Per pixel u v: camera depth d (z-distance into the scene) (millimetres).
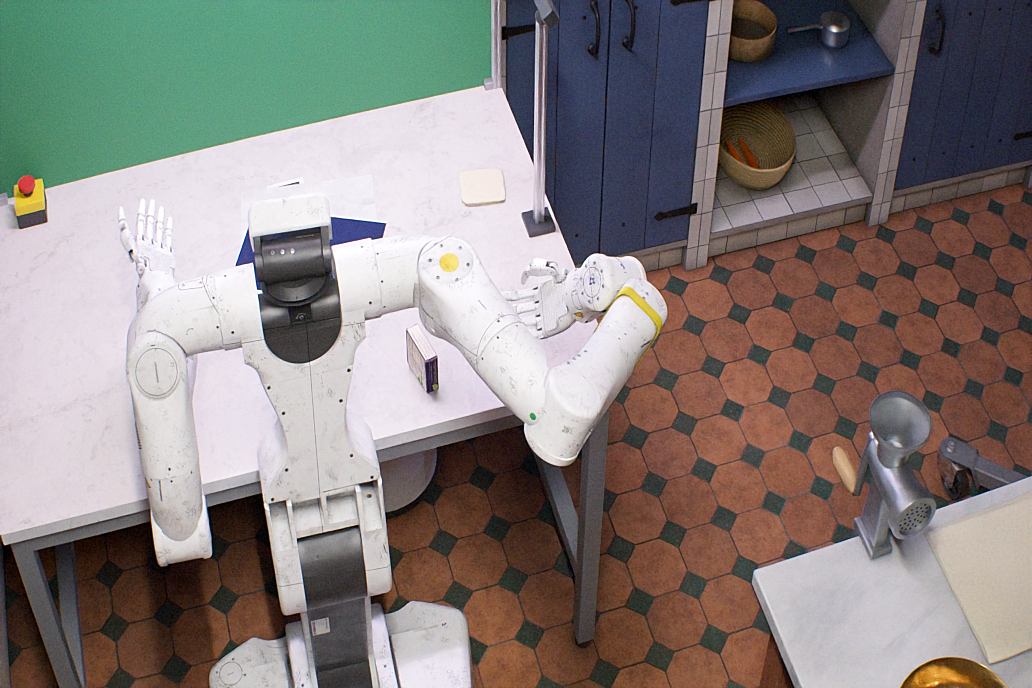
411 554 3425
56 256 2943
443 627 2832
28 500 2533
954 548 2323
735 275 4029
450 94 3279
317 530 2317
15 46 2850
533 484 3561
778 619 2250
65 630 3000
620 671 3221
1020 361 3824
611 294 2269
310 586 2339
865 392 3752
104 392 2702
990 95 3996
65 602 3046
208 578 3373
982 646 2205
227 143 3326
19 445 2616
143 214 2594
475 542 3449
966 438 3650
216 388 2711
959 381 3777
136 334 2072
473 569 3399
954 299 3975
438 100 3264
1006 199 4254
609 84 3569
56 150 3033
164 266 2534
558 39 3444
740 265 4055
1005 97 4020
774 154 4192
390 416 2669
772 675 2393
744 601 3339
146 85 3015
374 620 2731
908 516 2178
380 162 3127
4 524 2497
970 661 1976
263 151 3153
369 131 3194
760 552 3428
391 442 2653
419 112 3237
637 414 3705
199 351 2095
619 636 3280
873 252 4095
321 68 3134
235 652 2788
